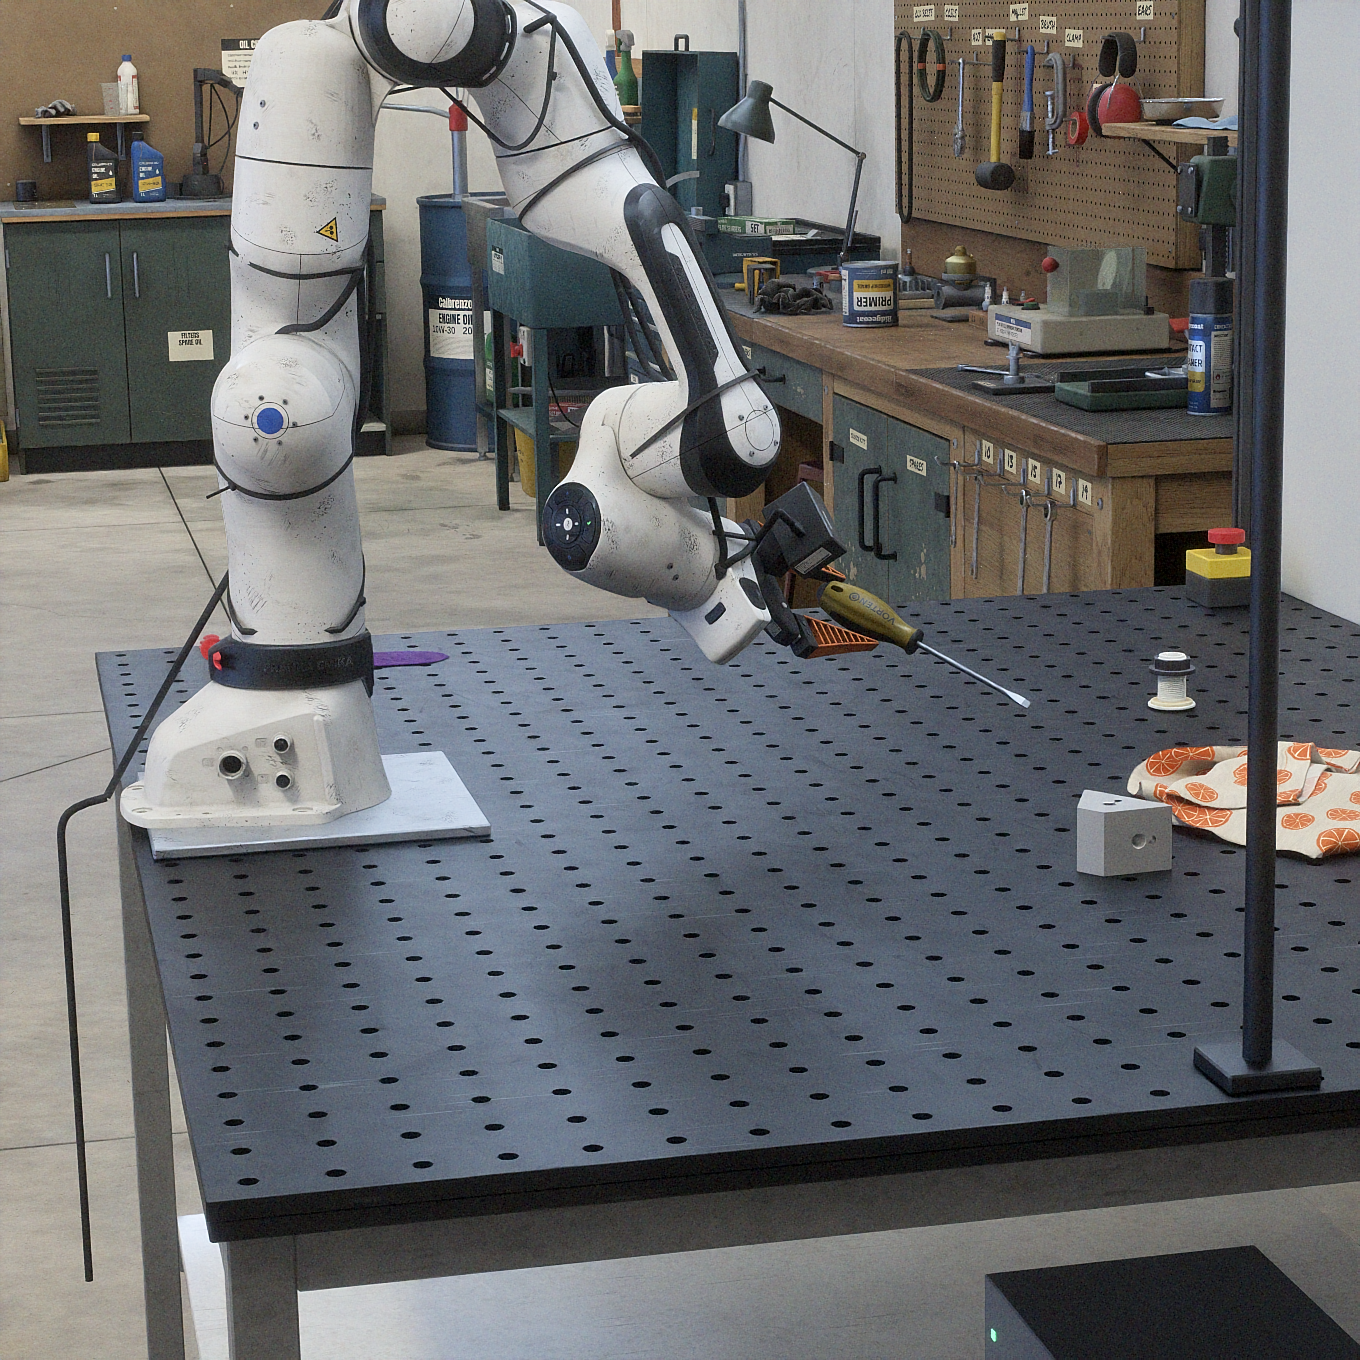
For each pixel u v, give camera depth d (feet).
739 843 8.231
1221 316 15.430
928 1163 6.112
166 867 8.117
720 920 7.539
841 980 7.054
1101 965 7.125
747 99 23.617
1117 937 7.333
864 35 25.400
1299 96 11.111
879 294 20.077
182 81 36.796
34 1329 12.264
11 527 31.843
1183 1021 6.720
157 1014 11.050
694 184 31.270
